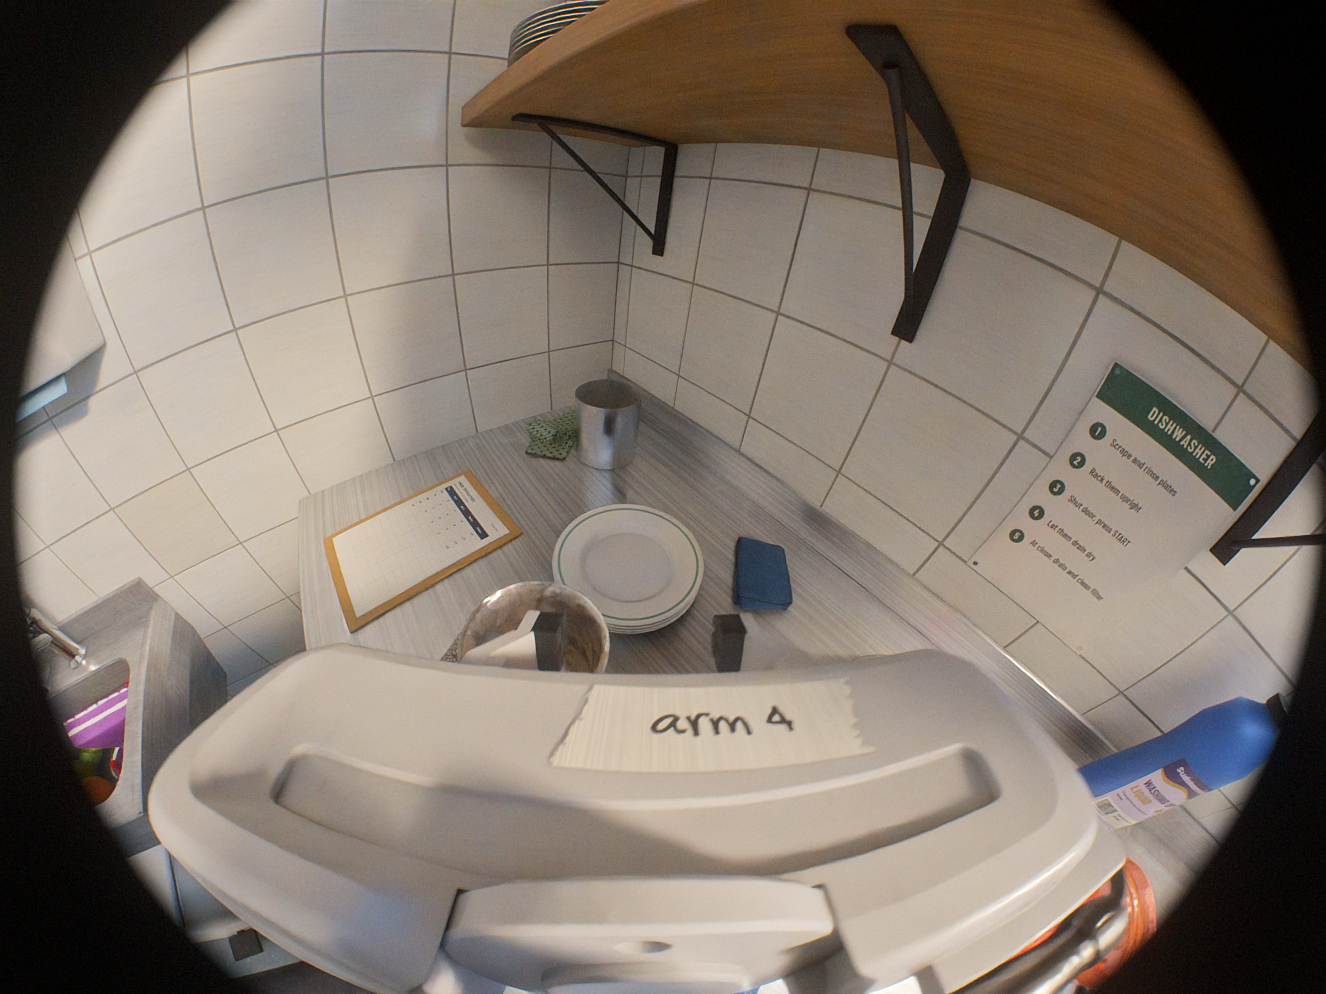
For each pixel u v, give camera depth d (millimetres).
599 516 445
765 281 411
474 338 506
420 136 282
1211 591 127
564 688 79
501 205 409
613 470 571
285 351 317
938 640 384
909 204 173
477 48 241
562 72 170
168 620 267
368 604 328
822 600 431
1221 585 118
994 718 60
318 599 318
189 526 289
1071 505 236
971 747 55
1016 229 197
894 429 364
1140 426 168
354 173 261
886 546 420
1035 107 73
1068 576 250
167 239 139
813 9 75
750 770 58
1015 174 150
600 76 180
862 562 442
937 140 155
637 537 442
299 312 307
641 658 350
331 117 199
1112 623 214
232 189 169
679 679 85
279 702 51
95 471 151
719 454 575
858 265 322
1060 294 191
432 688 71
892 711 70
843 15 73
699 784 55
